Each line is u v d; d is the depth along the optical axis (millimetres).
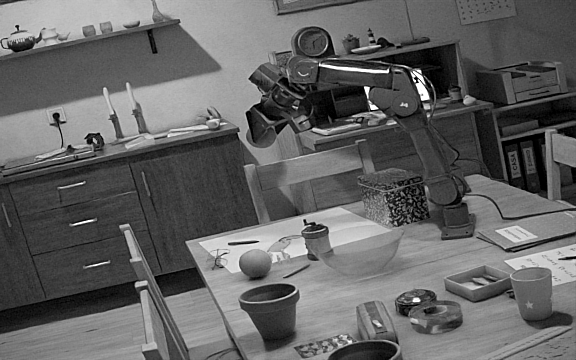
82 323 4131
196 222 4238
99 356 3658
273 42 4595
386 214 2306
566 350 1389
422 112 2100
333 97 4512
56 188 4066
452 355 1465
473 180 2648
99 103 4472
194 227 4241
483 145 4723
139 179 4141
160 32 4462
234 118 4635
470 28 4804
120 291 4544
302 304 1860
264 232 2503
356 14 4655
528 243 1938
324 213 2590
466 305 1676
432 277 1872
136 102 4511
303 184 4376
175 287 4445
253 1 4528
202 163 4185
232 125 4275
